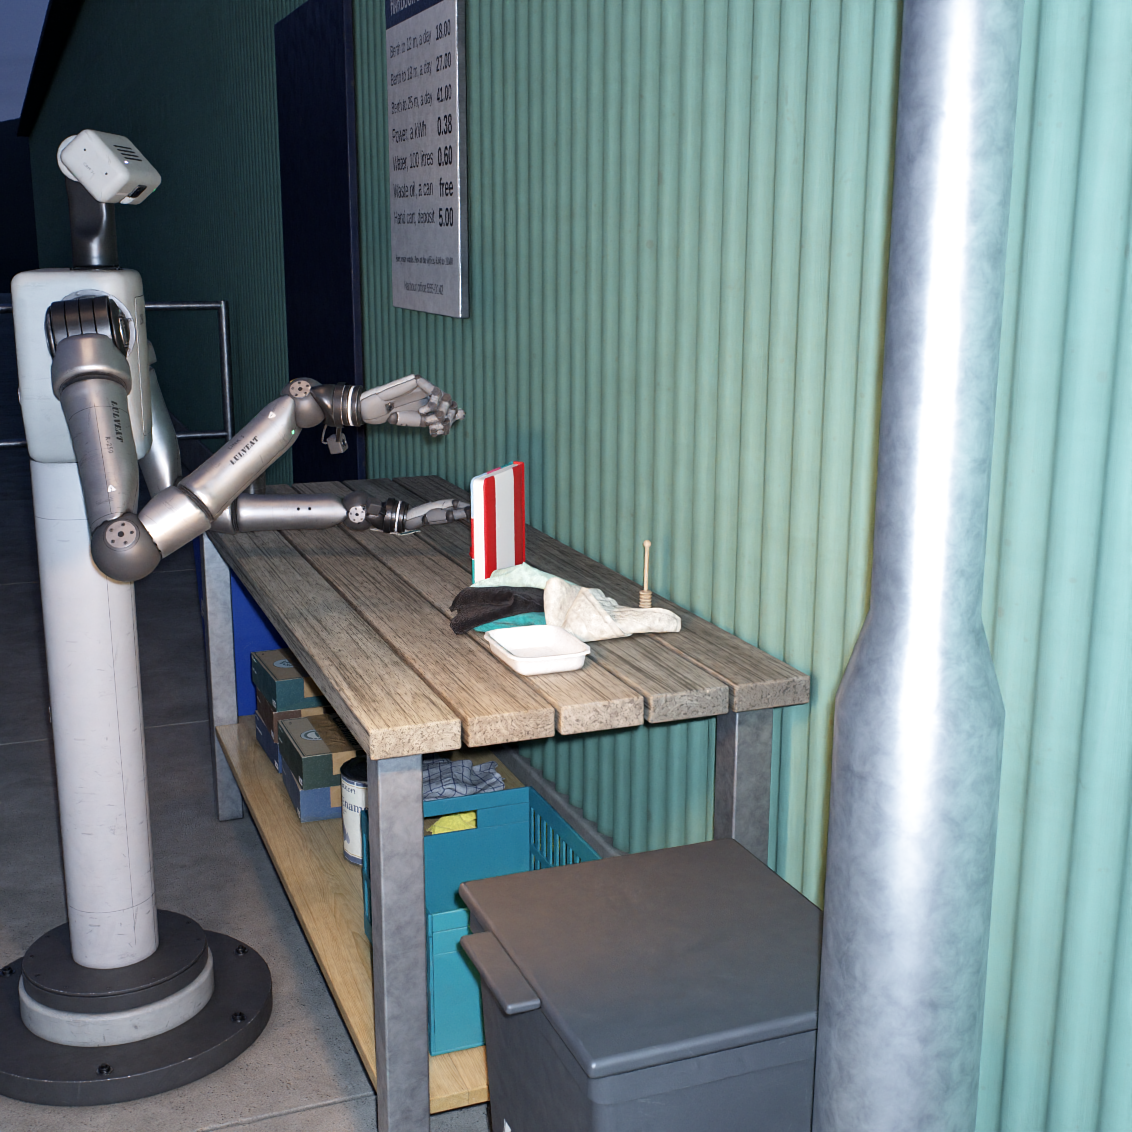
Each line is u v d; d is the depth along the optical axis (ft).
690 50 7.109
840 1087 4.068
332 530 9.495
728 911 5.268
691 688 6.191
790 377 6.521
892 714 3.758
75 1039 7.892
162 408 8.388
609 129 8.093
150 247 31.806
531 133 9.224
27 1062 7.746
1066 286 4.779
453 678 6.324
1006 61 3.448
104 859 7.974
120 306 7.127
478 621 6.928
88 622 7.660
